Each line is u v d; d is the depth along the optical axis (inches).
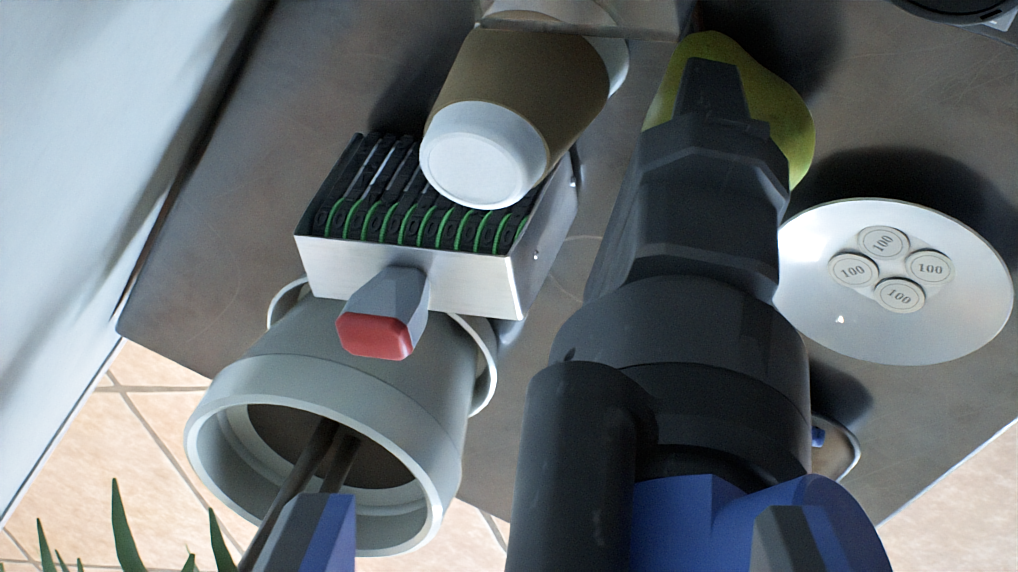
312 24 32.08
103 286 35.43
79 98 20.68
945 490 85.26
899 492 36.91
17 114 17.81
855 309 32.81
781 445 22.57
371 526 36.47
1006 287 30.83
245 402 33.23
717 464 22.38
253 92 33.80
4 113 17.18
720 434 22.32
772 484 22.72
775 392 23.19
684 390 22.62
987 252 30.41
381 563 104.84
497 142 27.07
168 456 103.24
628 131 31.78
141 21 21.61
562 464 20.89
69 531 113.43
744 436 22.38
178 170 36.33
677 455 22.38
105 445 104.34
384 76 32.52
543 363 37.18
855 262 32.02
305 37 32.36
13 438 35.30
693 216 25.21
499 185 27.67
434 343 35.19
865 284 32.34
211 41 29.18
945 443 35.38
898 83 29.21
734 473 22.40
